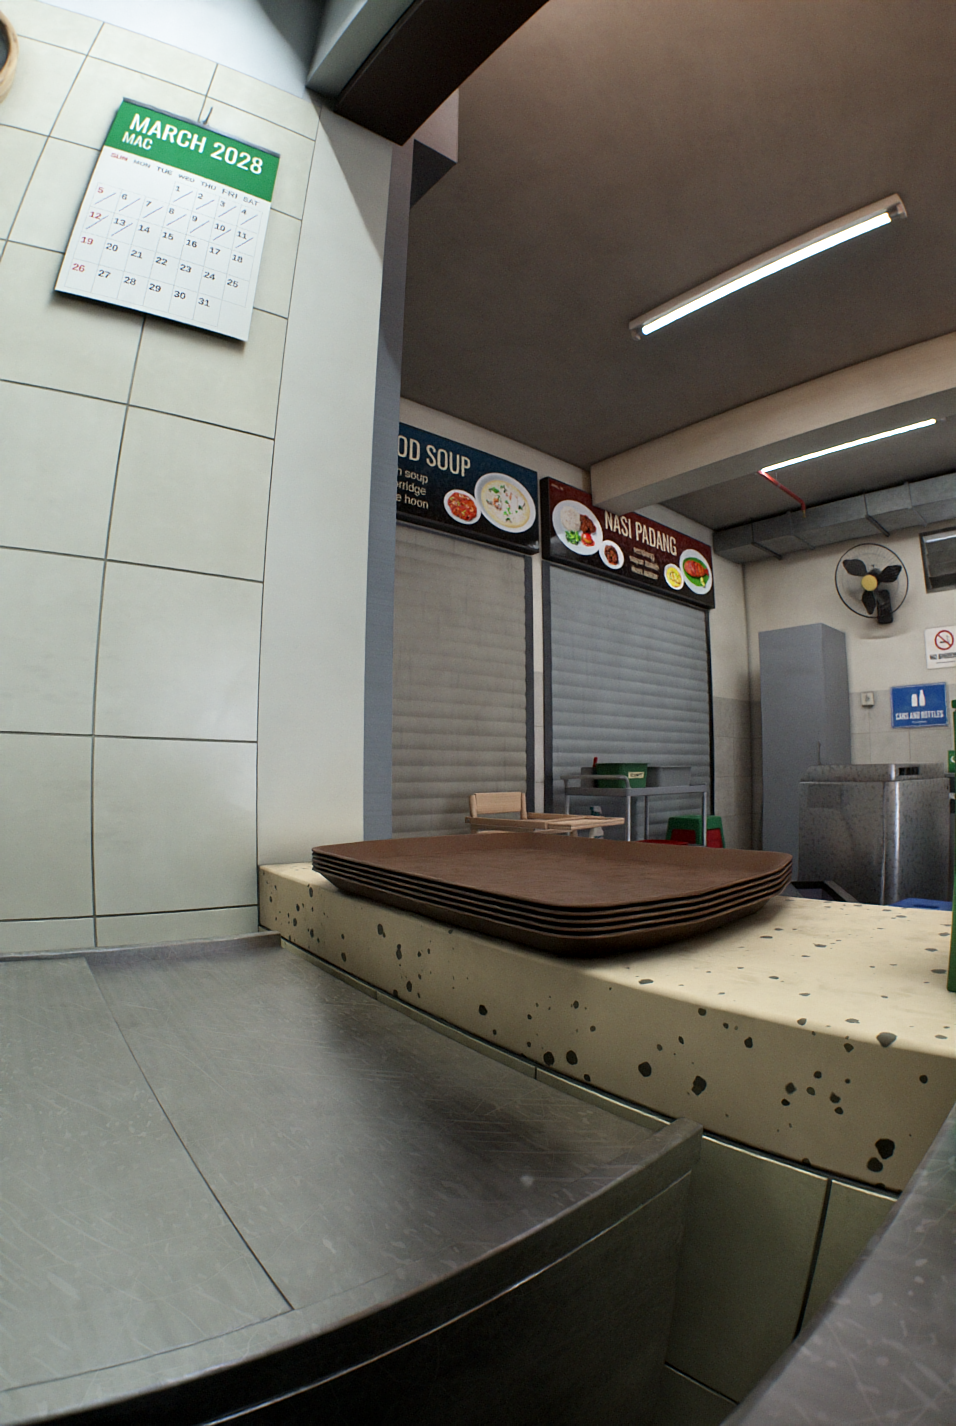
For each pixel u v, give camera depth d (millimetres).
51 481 645
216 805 756
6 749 610
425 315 2495
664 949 411
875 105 1259
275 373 826
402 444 3062
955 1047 215
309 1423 139
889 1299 81
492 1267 188
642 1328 241
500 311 2469
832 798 3399
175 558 738
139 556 710
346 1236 212
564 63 1300
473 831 3039
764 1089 279
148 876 699
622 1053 348
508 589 3524
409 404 3188
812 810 3516
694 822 3973
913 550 4099
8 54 519
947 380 2264
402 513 3044
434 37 744
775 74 1239
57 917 630
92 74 630
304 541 847
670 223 1906
